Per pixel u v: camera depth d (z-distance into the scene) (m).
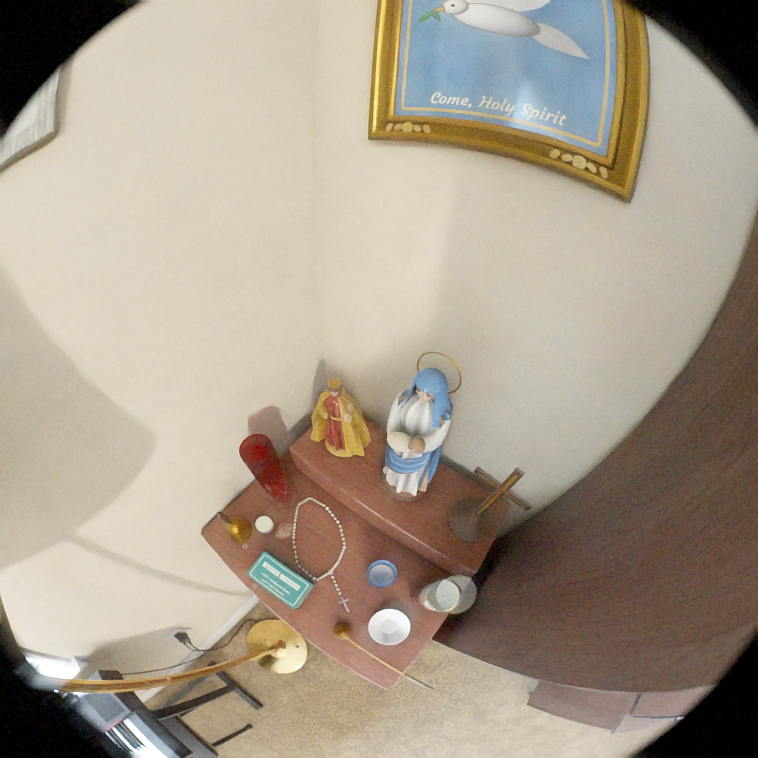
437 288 0.372
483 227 0.283
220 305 0.356
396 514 0.485
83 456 0.225
